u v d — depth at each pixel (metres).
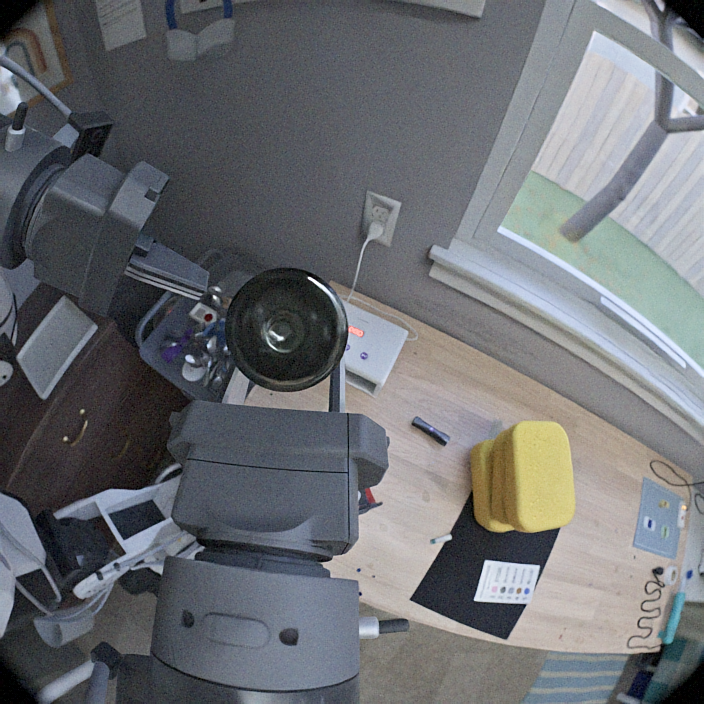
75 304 0.619
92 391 0.619
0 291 0.163
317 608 0.077
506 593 0.446
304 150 0.498
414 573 0.474
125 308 1.097
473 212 0.496
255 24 0.294
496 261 0.545
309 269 0.810
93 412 0.641
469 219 0.512
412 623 0.949
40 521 0.291
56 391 0.503
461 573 0.472
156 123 0.555
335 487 0.121
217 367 0.753
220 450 0.127
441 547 0.500
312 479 0.123
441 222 0.503
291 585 0.078
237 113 0.470
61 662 0.446
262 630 0.063
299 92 0.394
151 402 0.887
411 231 0.553
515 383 0.687
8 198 0.075
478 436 0.617
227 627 0.061
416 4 0.213
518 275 0.534
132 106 0.519
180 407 1.072
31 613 0.147
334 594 0.085
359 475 0.148
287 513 0.110
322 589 0.083
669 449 0.579
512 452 0.421
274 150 0.523
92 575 0.325
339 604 0.083
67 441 0.553
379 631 0.098
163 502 0.575
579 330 0.487
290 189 0.598
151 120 0.549
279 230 0.730
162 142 0.610
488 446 0.528
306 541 0.103
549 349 0.603
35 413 0.468
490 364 0.707
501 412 0.648
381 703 0.733
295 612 0.072
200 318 0.811
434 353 0.707
